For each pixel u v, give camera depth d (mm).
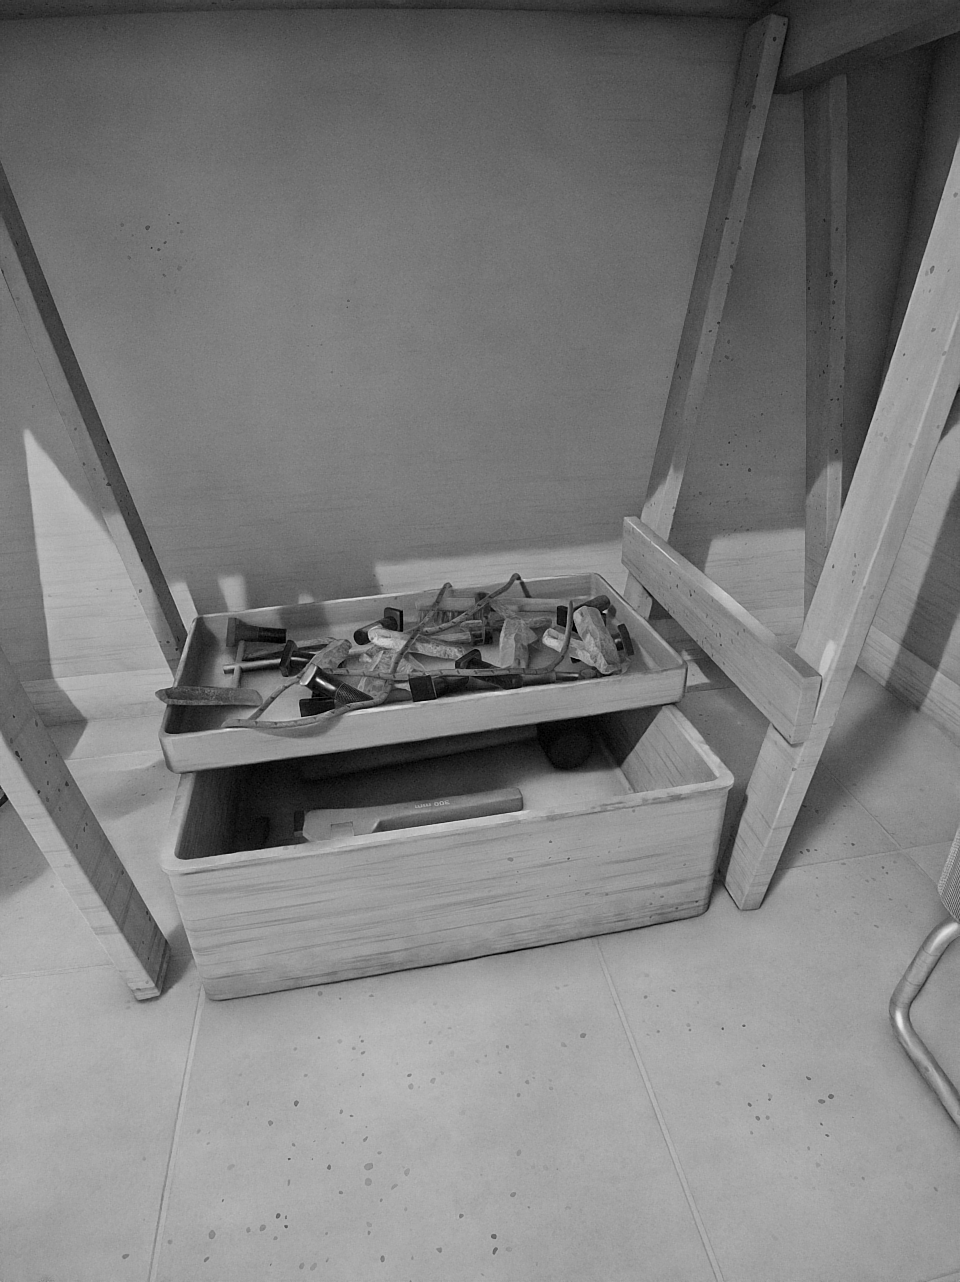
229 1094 522
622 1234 435
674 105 767
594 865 600
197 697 660
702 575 736
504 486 928
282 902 554
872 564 516
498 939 617
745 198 724
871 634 1017
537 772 841
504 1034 561
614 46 735
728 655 670
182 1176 470
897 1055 530
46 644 923
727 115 779
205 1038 563
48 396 798
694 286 795
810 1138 481
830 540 916
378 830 744
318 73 707
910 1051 523
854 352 920
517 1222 443
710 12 702
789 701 573
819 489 901
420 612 825
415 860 561
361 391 850
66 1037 563
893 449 497
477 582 980
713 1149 478
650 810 585
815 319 819
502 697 649
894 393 497
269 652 762
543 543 970
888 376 503
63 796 525
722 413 929
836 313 790
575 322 853
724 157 737
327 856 543
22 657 926
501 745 891
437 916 591
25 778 485
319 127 728
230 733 609
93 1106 513
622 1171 468
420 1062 542
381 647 761
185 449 847
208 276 773
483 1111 508
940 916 645
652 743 732
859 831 748
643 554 857
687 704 978
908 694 953
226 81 698
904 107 800
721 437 943
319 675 666
